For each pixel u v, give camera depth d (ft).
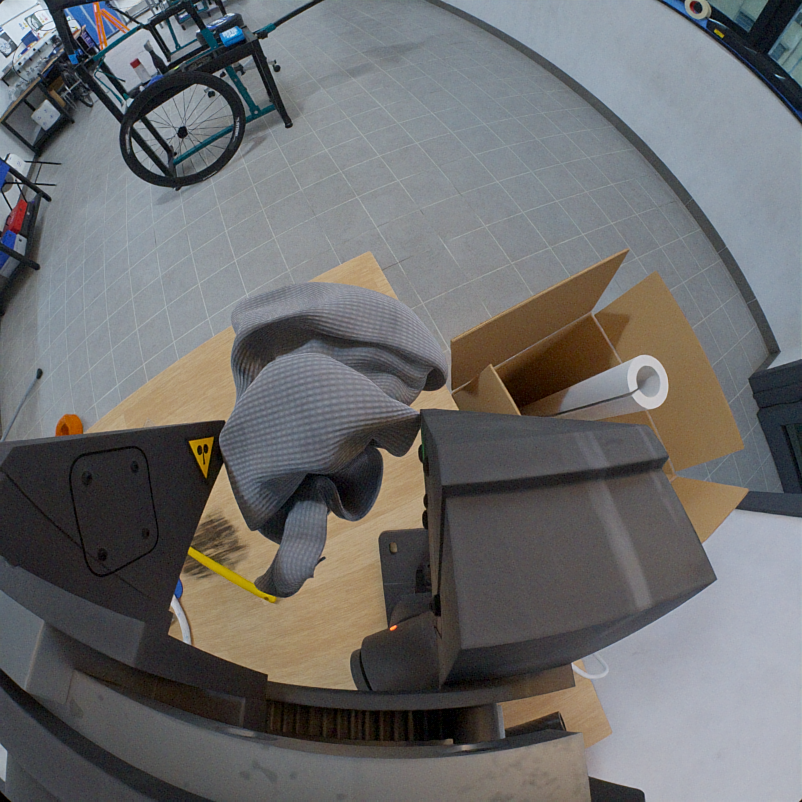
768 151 2.168
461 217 4.412
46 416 4.316
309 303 0.376
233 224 4.592
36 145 5.638
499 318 1.071
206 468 0.354
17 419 4.367
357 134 4.774
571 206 4.396
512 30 4.811
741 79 1.754
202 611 1.055
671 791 0.429
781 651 0.634
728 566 1.470
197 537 1.101
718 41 1.564
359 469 0.447
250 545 1.093
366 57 5.251
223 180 4.777
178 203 4.774
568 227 4.338
